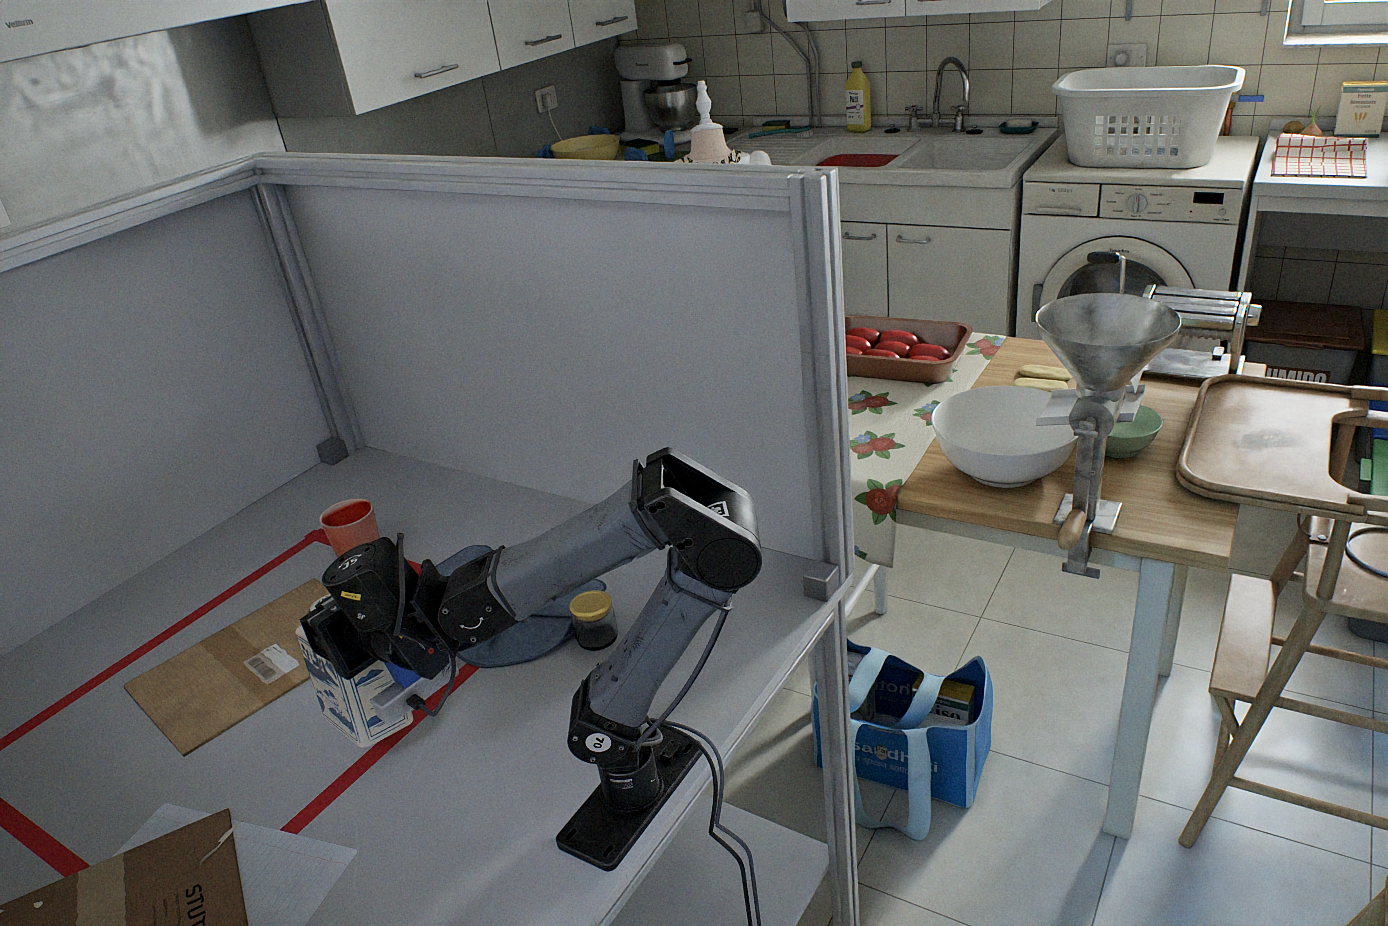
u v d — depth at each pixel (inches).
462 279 60.15
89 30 73.79
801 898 64.15
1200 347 115.08
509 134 140.42
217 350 64.90
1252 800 76.94
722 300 50.49
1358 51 110.99
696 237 49.45
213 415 65.52
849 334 87.02
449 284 61.00
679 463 35.73
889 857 76.55
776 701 92.69
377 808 43.69
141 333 60.41
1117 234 113.65
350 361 70.65
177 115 98.82
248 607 58.30
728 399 53.48
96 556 60.54
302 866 41.33
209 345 64.36
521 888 39.22
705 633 51.49
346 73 100.28
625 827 40.75
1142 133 109.58
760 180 44.17
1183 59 120.25
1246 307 71.31
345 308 67.92
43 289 55.20
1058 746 84.03
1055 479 66.07
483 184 53.29
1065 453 62.99
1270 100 117.71
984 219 119.53
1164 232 110.96
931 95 137.80
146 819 44.61
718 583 34.94
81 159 91.63
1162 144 118.14
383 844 41.90
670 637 36.94
